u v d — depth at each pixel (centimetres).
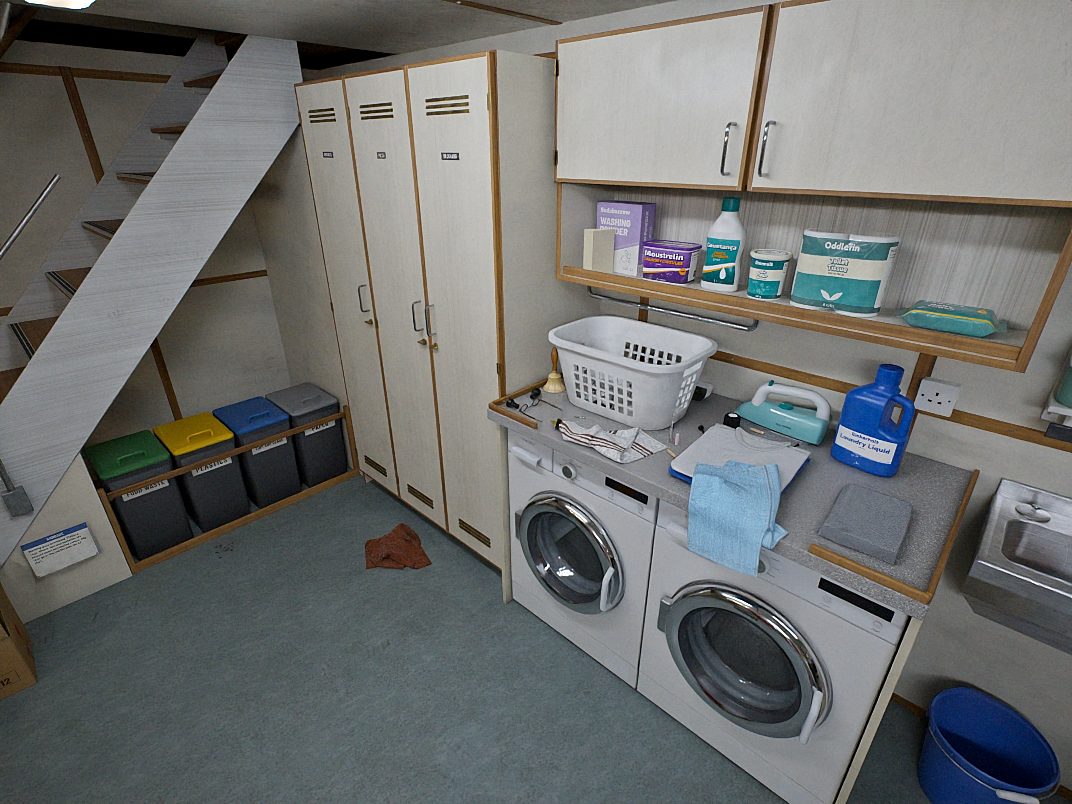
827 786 141.6
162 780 160.5
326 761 165.4
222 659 198.5
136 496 233.9
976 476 140.1
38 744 170.2
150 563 242.1
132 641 205.8
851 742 132.3
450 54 229.3
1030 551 133.7
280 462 278.1
